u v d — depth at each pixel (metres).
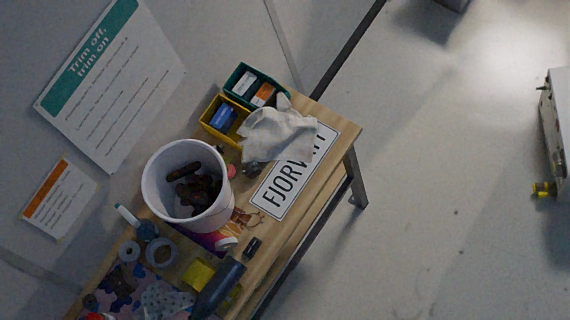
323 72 3.932
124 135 2.675
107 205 2.829
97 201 2.757
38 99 2.194
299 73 3.684
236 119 3.081
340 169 3.436
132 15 2.364
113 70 2.429
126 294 2.942
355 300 3.714
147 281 2.951
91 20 2.224
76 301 2.974
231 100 3.001
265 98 3.019
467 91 3.923
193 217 2.717
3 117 2.116
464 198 3.771
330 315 3.712
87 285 2.986
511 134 3.824
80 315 2.953
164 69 2.674
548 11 3.978
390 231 3.782
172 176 2.906
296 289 3.773
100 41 2.298
